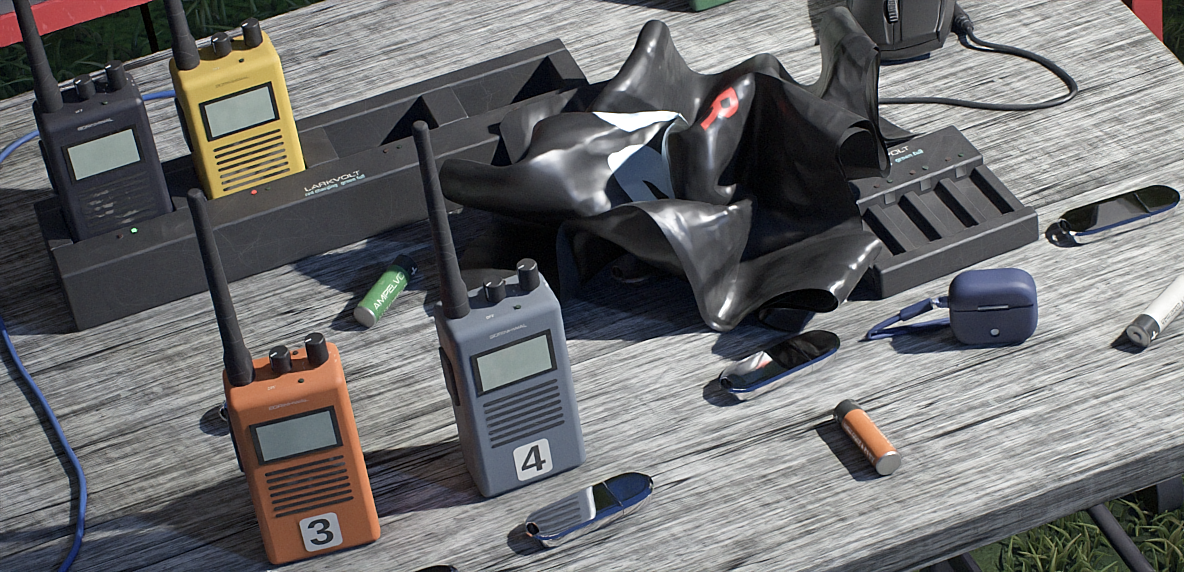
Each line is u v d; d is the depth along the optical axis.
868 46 1.688
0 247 1.789
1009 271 1.592
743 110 1.642
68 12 1.957
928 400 1.582
